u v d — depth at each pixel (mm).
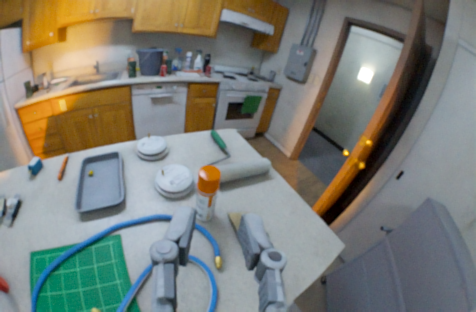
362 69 2420
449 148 527
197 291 291
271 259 67
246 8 1601
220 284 315
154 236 364
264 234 87
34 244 197
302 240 449
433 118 596
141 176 498
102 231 310
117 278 254
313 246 437
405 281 445
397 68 568
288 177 2175
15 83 548
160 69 1449
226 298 293
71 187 374
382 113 716
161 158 587
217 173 360
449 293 185
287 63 2077
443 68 437
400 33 879
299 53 1875
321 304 976
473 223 359
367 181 1597
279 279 58
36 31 504
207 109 1970
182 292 281
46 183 338
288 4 1822
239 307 281
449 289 196
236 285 320
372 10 1005
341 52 1543
